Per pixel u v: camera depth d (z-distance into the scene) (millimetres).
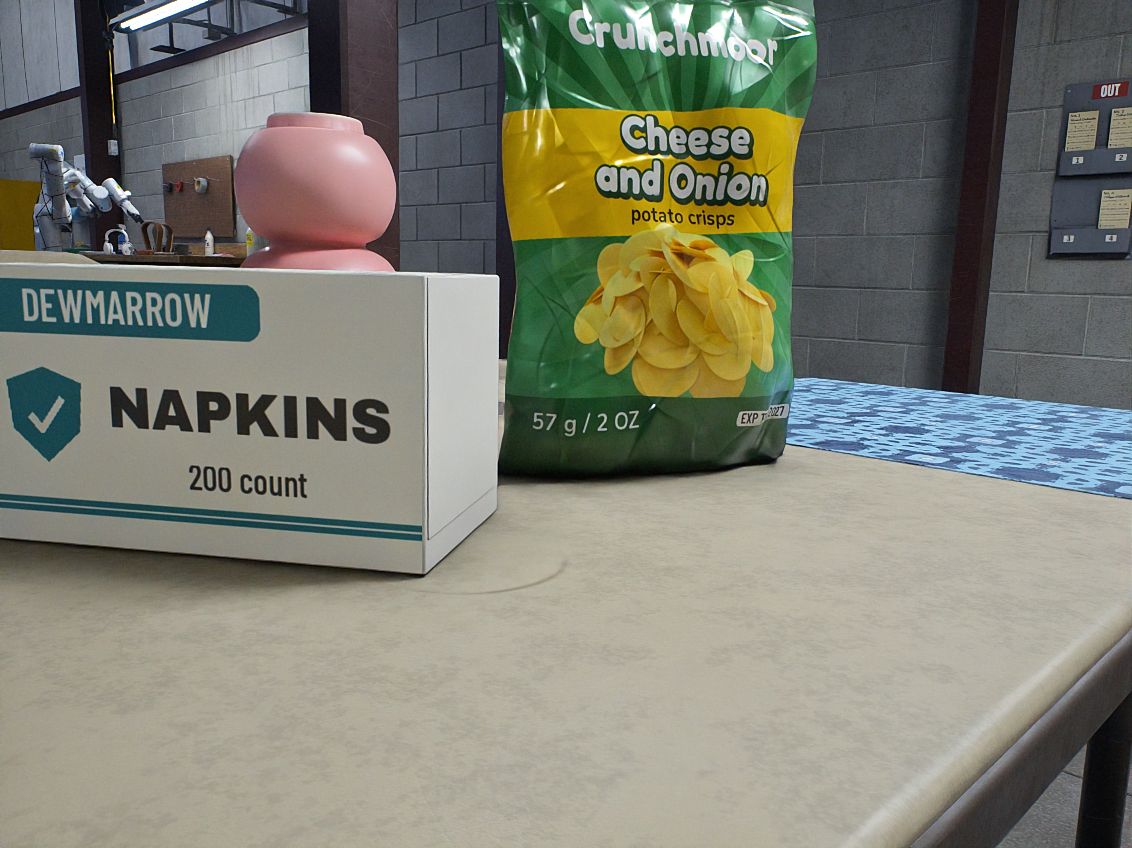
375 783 187
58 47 9571
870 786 190
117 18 6472
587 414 454
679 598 298
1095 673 268
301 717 214
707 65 452
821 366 3781
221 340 311
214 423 317
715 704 225
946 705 228
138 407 321
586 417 454
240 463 317
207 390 315
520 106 433
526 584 308
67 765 192
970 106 3097
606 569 326
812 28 487
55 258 1071
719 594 303
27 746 199
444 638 261
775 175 472
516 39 433
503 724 213
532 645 258
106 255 6739
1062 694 250
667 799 184
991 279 3289
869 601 300
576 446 455
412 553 310
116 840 167
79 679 231
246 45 6654
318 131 732
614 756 200
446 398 320
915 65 3398
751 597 301
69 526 335
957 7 3275
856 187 3598
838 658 254
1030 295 3206
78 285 318
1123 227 2967
